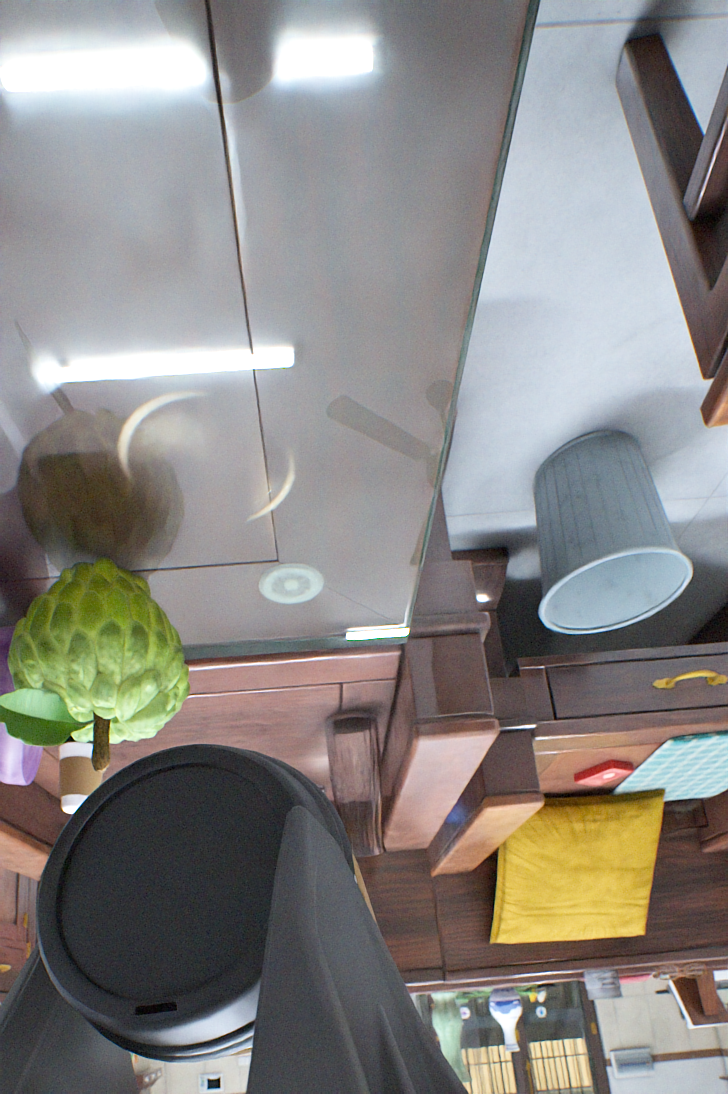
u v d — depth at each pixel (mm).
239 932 117
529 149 649
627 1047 5698
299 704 922
